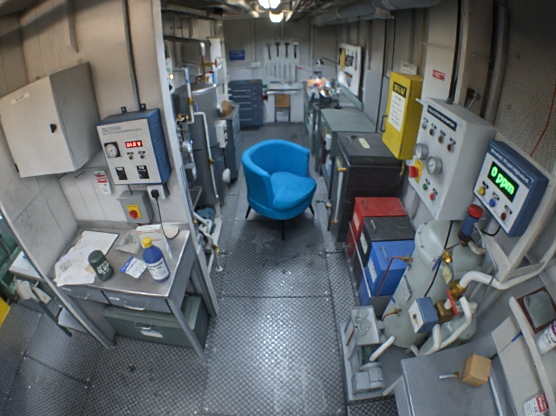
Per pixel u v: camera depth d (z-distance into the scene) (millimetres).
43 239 1110
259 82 4622
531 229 493
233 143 3181
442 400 628
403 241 1732
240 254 2483
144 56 903
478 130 627
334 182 2668
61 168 894
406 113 1455
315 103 3405
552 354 376
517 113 807
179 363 1595
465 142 655
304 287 2157
